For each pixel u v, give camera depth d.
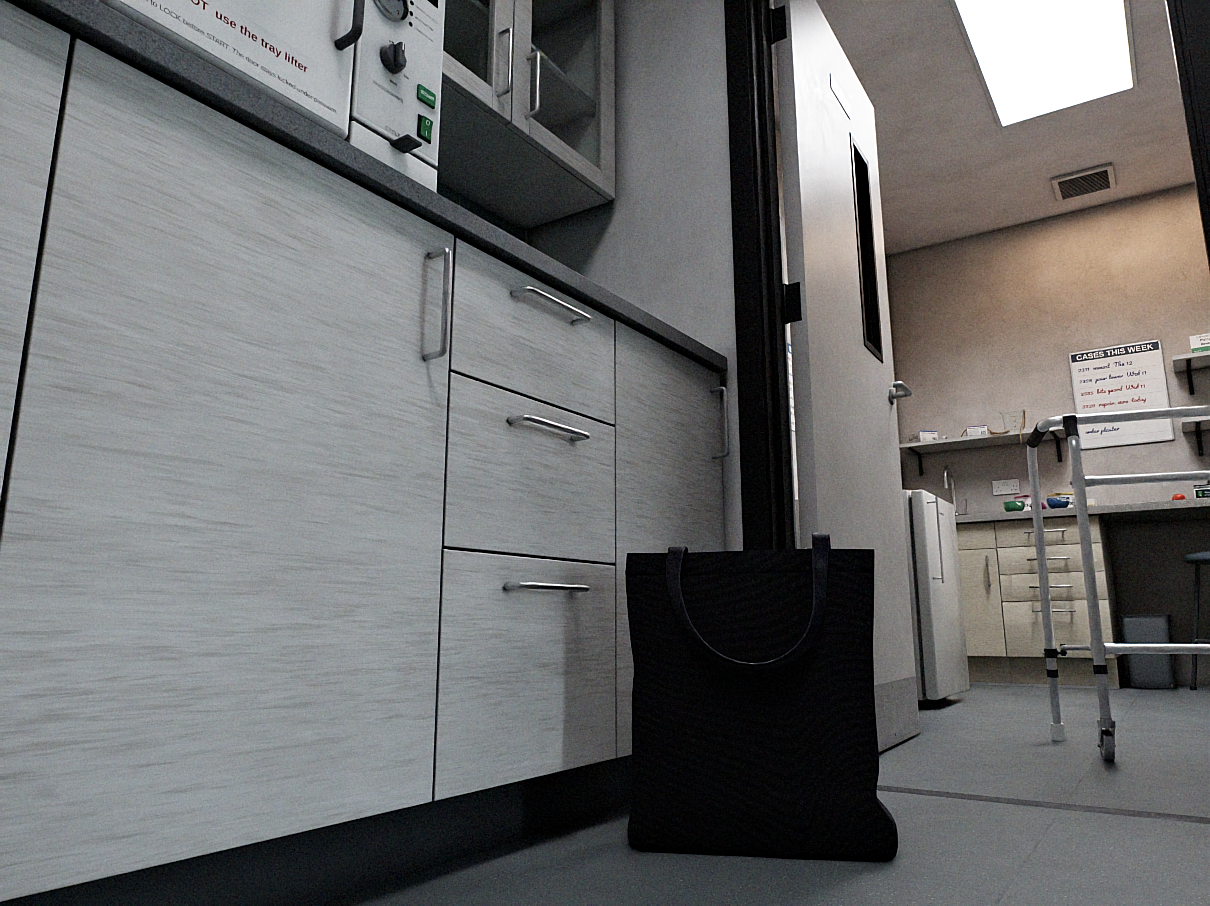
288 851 0.969
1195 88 1.484
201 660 0.840
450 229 1.219
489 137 1.889
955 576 3.614
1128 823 1.375
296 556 0.945
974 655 4.453
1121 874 1.097
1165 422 4.613
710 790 1.210
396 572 1.063
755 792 1.198
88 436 0.776
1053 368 4.988
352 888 1.035
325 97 1.069
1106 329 4.864
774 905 0.986
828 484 1.983
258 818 0.870
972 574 4.527
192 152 0.896
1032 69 3.745
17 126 0.756
